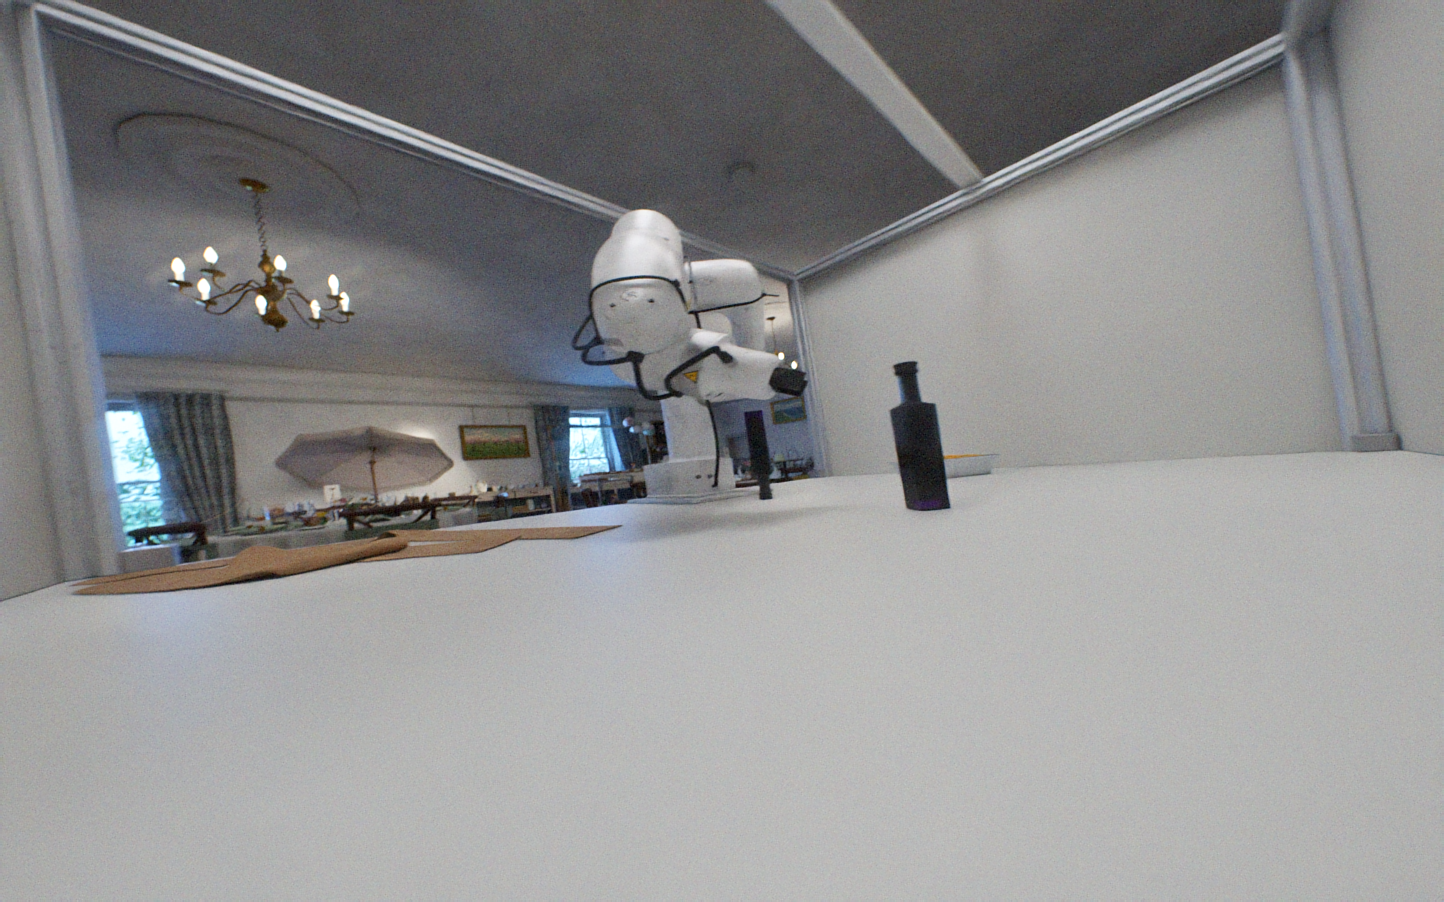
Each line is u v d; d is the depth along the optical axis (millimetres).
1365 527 179
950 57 1879
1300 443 580
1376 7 401
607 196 2609
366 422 5905
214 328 4002
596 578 208
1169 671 86
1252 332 599
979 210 817
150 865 60
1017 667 92
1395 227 431
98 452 380
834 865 51
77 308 381
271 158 2082
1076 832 53
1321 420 566
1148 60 1982
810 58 1826
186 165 2082
